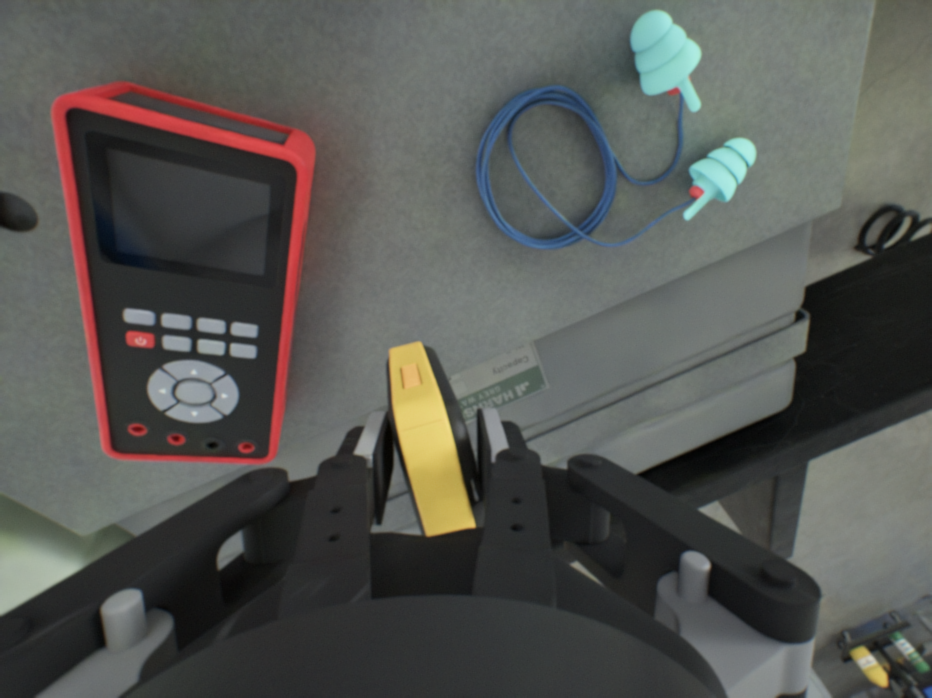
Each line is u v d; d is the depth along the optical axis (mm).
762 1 244
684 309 364
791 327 406
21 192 216
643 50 226
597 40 236
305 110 224
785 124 287
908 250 612
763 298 377
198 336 229
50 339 256
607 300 332
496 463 119
